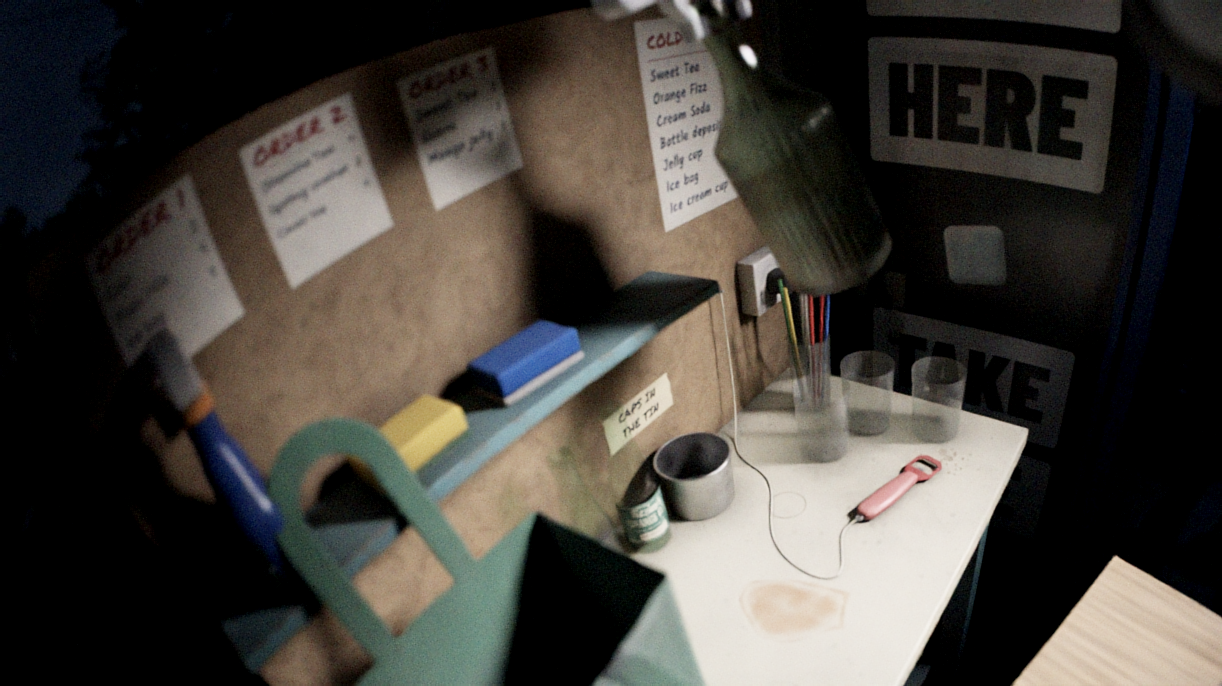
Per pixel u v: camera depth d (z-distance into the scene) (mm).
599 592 555
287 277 367
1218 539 1834
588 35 525
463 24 485
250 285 340
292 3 2560
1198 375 2548
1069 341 1085
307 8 2686
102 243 205
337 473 463
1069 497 1297
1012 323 1122
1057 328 1081
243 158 292
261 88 2042
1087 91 797
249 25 1782
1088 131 837
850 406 1024
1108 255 949
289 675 452
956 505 845
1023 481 1335
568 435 712
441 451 475
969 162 967
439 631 454
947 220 1056
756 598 746
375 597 529
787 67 940
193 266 289
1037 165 914
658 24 593
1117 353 1061
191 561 346
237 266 324
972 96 890
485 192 506
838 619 718
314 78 2200
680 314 660
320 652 481
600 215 642
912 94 933
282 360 387
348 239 404
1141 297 965
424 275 483
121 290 236
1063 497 1305
